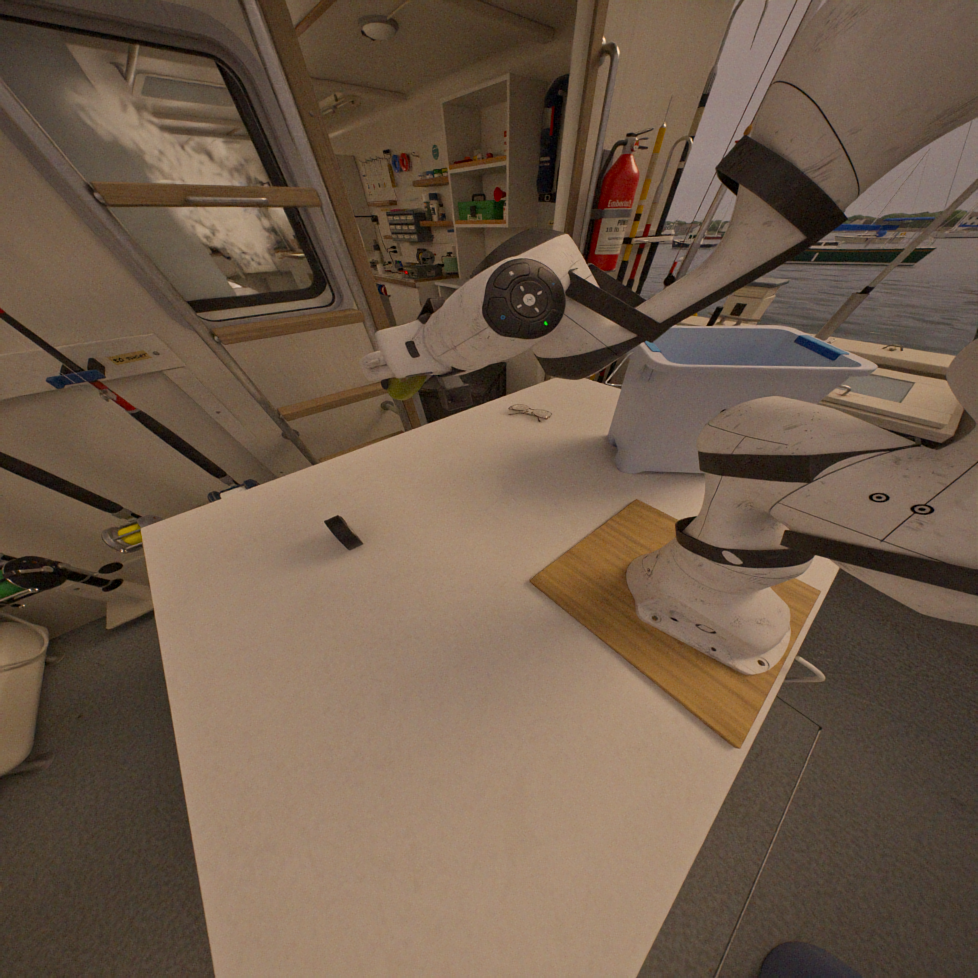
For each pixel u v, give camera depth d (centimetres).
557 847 29.6
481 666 41.7
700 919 63.6
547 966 24.9
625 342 31.4
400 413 117.6
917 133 16.8
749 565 30.2
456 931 26.2
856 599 115.8
